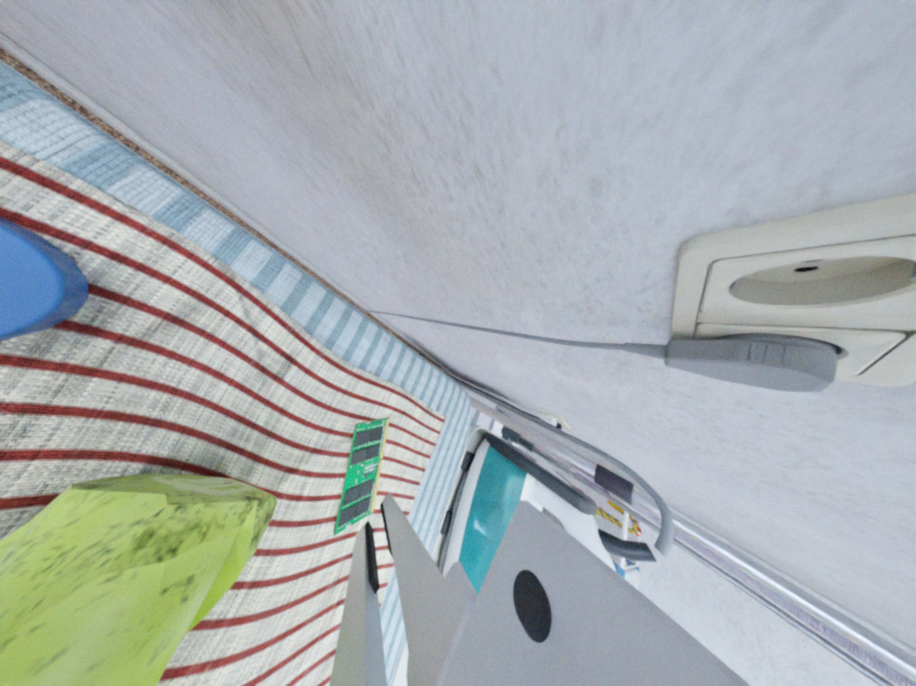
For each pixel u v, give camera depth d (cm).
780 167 13.2
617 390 40.8
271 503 10.4
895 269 15.6
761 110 12.1
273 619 15.2
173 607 8.2
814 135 12.3
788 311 17.4
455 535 28.5
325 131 24.9
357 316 15.8
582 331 30.4
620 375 35.8
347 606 8.4
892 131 11.9
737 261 15.8
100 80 47.6
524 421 161.6
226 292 11.4
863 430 25.7
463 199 21.7
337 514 16.7
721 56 11.3
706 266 16.8
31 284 8.4
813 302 16.9
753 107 12.0
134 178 10.1
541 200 18.2
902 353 17.8
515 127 15.4
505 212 20.6
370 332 16.6
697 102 12.3
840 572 68.0
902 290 15.1
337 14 16.6
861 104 11.6
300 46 19.7
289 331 13.1
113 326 10.0
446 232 26.9
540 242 21.4
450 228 26.0
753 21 10.7
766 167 13.3
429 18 14.1
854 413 24.4
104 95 52.5
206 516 8.3
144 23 29.0
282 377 13.2
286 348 13.1
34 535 7.9
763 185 13.8
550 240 20.8
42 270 8.4
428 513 23.7
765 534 73.9
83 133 9.6
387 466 19.1
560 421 86.0
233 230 11.6
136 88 42.3
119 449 10.6
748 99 11.9
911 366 18.3
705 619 113.1
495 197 19.9
